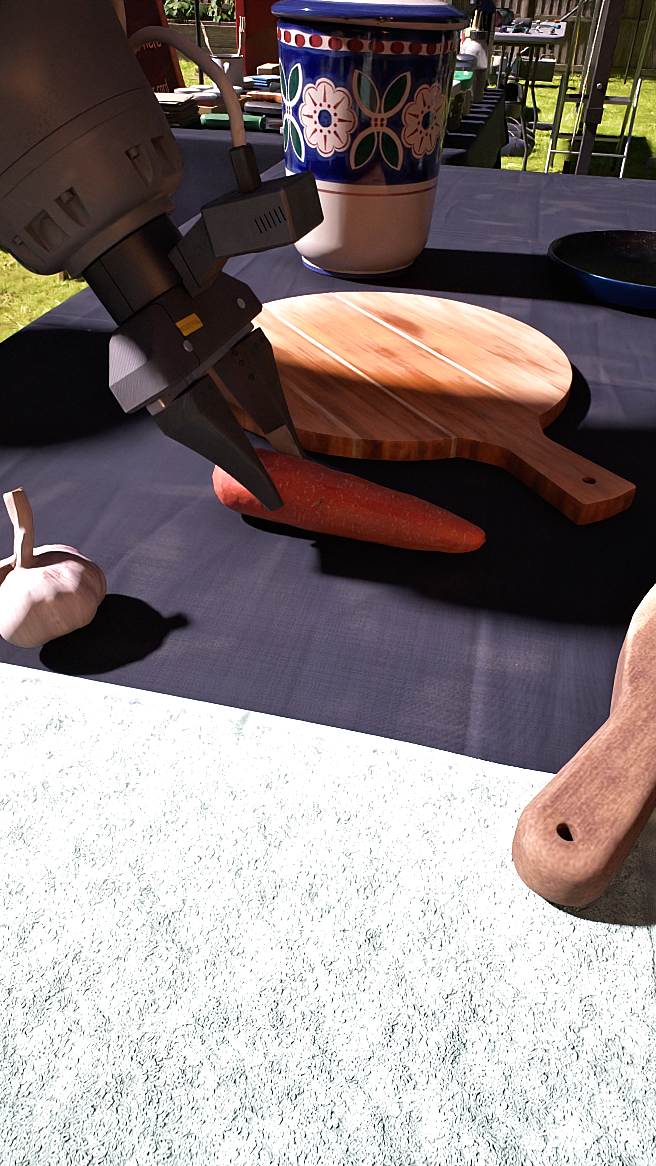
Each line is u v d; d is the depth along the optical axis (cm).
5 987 24.2
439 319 68.2
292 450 45.1
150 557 42.6
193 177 154.3
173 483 48.8
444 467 51.1
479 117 177.6
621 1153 21.1
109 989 24.2
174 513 46.1
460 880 27.4
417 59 68.6
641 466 51.9
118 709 33.3
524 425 52.5
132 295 37.2
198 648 37.0
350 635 38.0
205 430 38.4
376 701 34.6
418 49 68.1
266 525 45.3
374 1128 21.5
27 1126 21.3
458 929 26.0
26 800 29.6
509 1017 23.8
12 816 29.0
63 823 28.8
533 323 72.9
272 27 268.2
